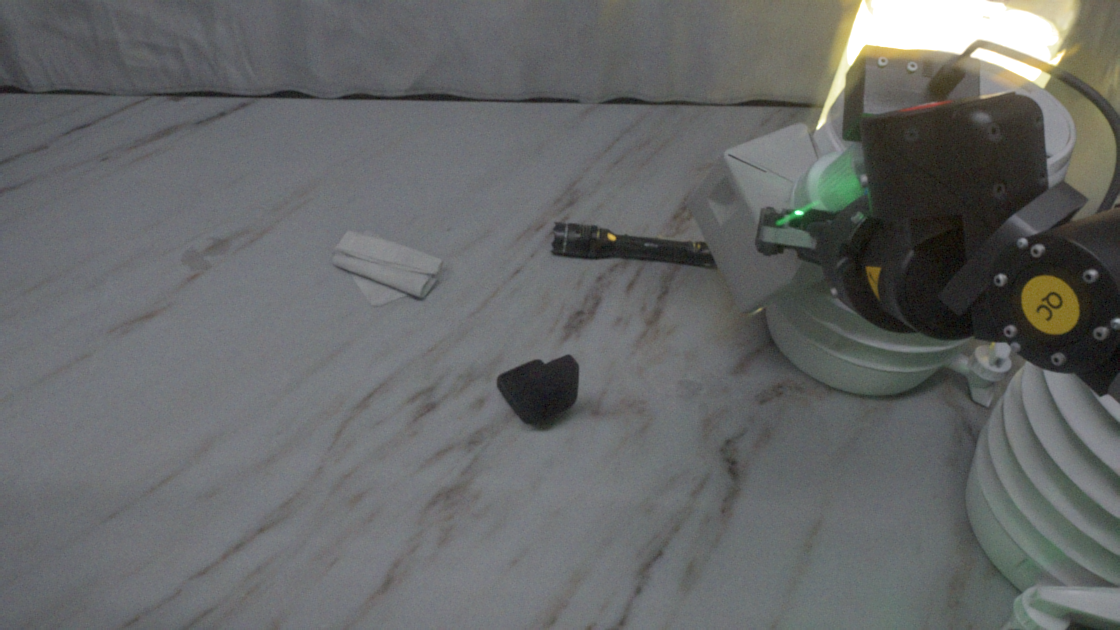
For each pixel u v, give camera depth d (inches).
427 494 26.12
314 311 31.35
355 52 40.75
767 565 25.26
